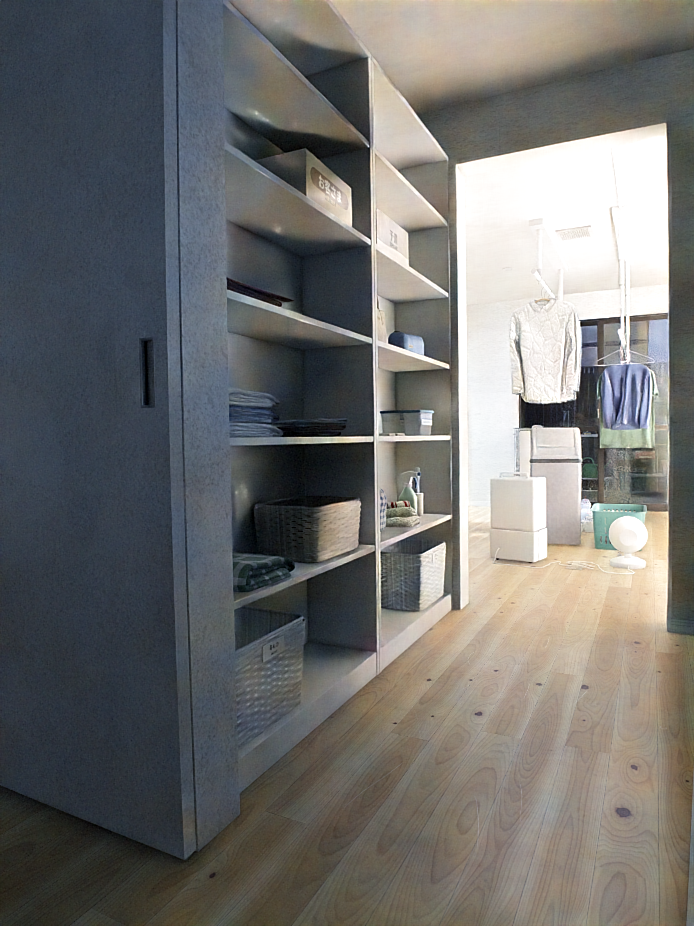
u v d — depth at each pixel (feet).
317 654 6.610
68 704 4.075
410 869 3.607
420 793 4.407
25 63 4.016
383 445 8.994
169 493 3.582
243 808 4.251
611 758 4.819
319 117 5.805
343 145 6.385
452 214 8.954
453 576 9.189
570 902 3.300
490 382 22.377
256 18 5.757
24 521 4.192
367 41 7.363
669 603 7.865
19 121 4.061
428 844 3.835
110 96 3.672
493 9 6.793
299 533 5.670
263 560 4.994
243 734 4.566
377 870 3.604
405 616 7.974
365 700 6.028
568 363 14.138
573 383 14.087
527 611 8.999
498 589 10.335
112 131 3.674
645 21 6.967
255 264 6.068
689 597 7.777
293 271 6.715
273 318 5.067
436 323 9.067
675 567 7.837
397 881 3.507
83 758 4.035
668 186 7.654
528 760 4.830
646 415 15.226
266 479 6.266
